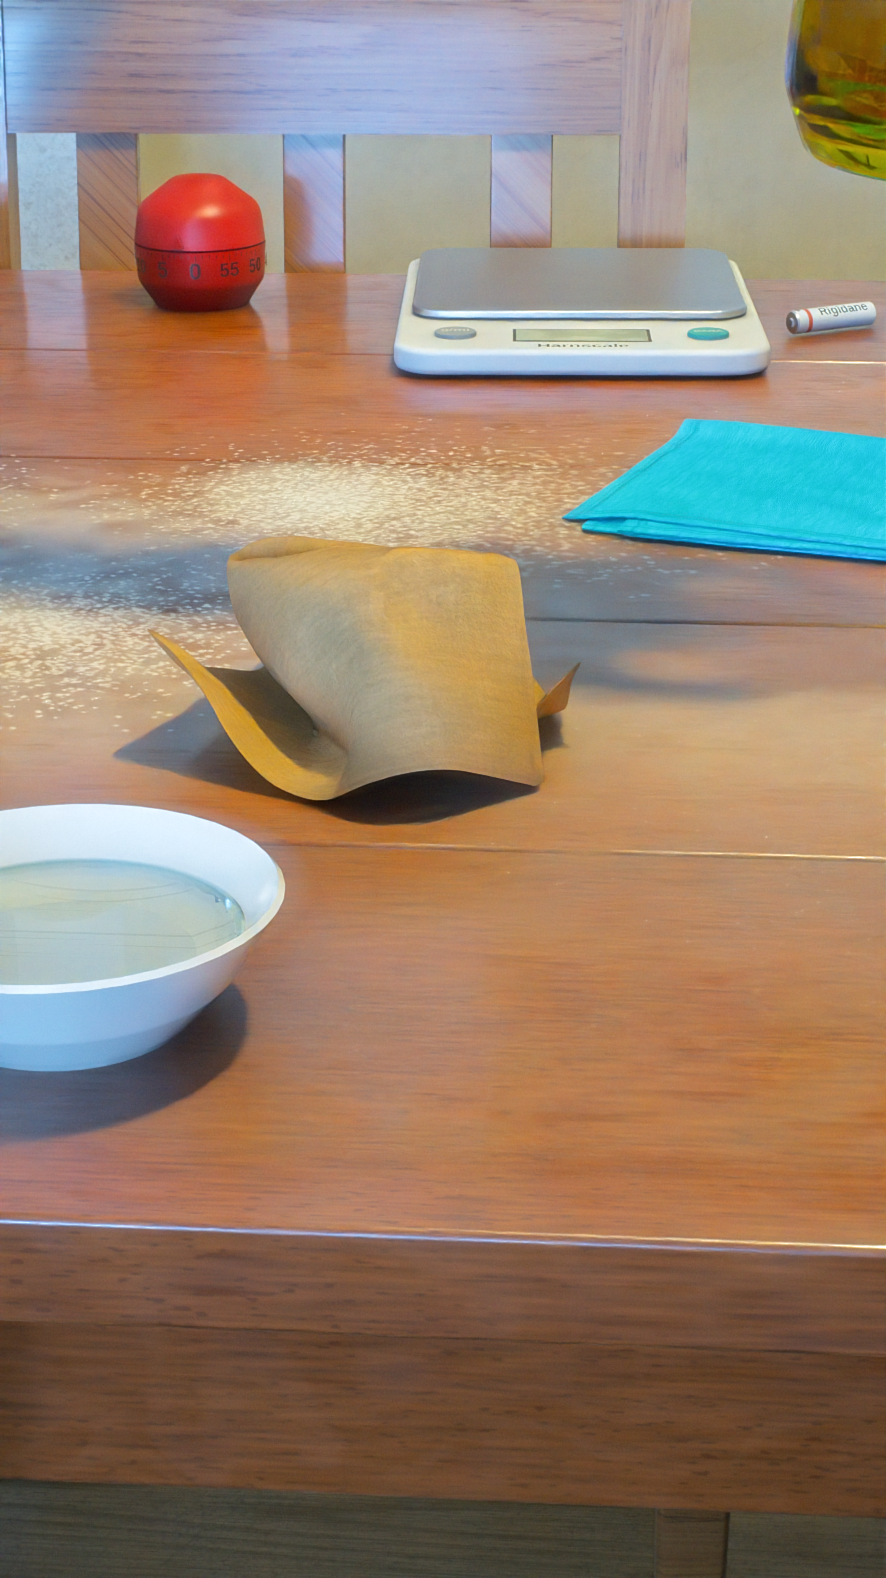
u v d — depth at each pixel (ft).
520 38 4.410
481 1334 1.635
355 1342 1.892
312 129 4.462
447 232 6.616
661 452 3.264
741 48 6.396
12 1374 1.925
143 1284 1.640
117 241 4.541
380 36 4.419
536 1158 1.690
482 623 2.290
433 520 3.021
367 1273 1.625
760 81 6.422
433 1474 1.930
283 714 2.405
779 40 6.383
